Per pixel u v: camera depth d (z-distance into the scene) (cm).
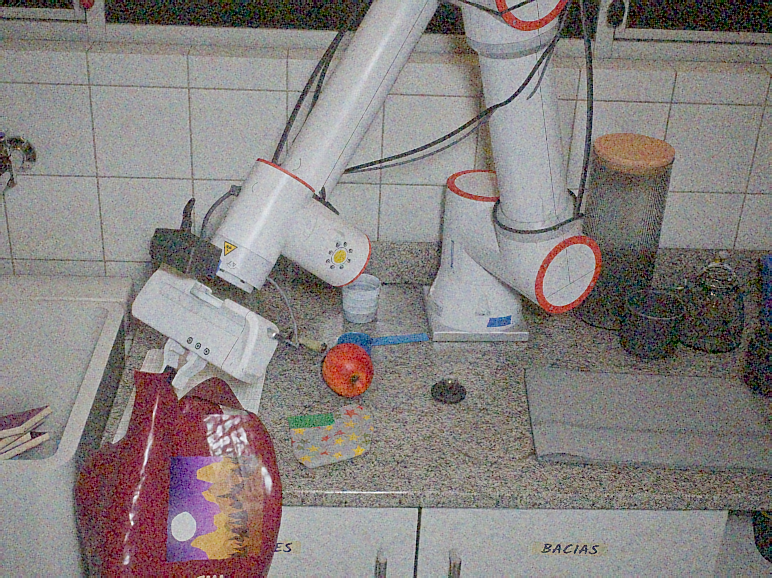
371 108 138.8
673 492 134.3
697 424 146.6
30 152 167.9
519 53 128.5
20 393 177.3
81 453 141.8
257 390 149.9
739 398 152.4
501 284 162.7
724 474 138.0
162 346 159.2
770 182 176.2
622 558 141.7
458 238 159.5
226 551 129.0
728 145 172.8
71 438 140.2
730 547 167.6
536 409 147.8
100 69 163.0
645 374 157.7
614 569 142.6
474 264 160.2
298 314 169.4
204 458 129.7
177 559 126.0
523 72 130.9
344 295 166.5
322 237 130.2
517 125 135.3
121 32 166.4
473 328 163.4
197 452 129.4
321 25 168.5
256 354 121.4
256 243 124.8
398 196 174.8
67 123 166.8
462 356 160.5
